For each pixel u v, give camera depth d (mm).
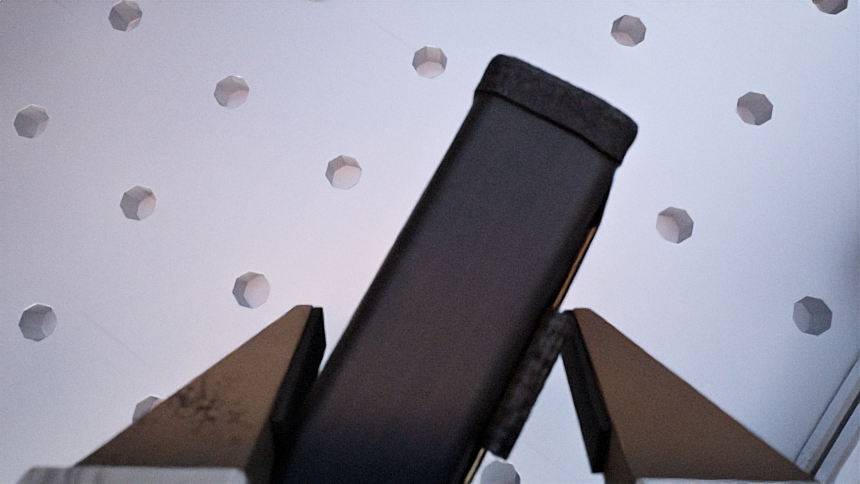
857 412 179
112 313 206
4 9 229
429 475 91
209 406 93
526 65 103
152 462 83
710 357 198
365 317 97
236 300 206
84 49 225
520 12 223
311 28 224
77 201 214
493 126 102
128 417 200
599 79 217
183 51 224
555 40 220
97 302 207
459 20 223
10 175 217
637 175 210
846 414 185
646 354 103
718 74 216
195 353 203
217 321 205
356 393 94
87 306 207
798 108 213
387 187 212
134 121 219
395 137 215
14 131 220
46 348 205
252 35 224
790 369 196
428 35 222
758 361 197
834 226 204
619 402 92
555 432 195
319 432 93
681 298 201
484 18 223
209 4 227
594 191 100
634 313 201
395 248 100
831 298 200
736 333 199
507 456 95
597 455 92
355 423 93
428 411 93
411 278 98
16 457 198
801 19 219
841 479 171
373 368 95
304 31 224
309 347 109
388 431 93
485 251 98
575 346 107
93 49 225
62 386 202
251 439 86
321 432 93
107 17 228
